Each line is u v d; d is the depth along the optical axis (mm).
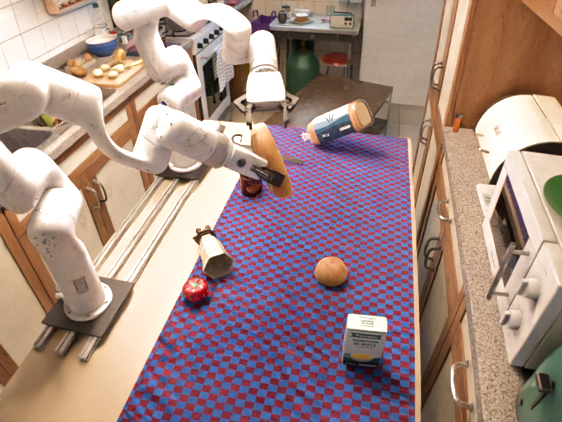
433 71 1860
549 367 650
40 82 671
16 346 1490
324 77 3235
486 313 927
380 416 846
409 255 1213
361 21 3625
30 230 839
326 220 1342
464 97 1565
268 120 2670
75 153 1707
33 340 1580
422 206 2063
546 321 706
